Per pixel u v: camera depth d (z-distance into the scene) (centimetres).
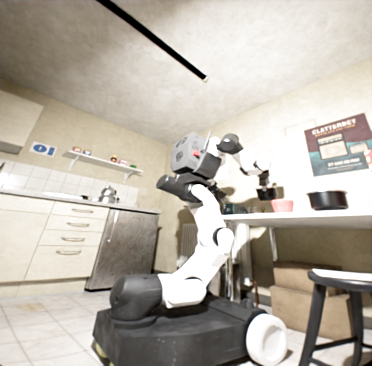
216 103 241.1
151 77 208.4
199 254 111.1
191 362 68.9
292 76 198.4
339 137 168.3
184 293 88.4
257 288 169.1
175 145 136.3
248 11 145.3
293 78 200.7
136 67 197.7
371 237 133.1
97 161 247.5
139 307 79.3
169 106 251.0
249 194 205.9
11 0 142.5
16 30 167.5
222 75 201.1
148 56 185.3
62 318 115.7
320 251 148.9
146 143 325.1
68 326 105.9
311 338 62.0
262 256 175.4
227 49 174.5
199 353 71.1
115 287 83.9
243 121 250.1
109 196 221.6
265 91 218.9
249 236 189.7
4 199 151.0
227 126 266.9
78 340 91.9
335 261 141.1
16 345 82.0
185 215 259.3
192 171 119.9
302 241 158.9
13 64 202.9
